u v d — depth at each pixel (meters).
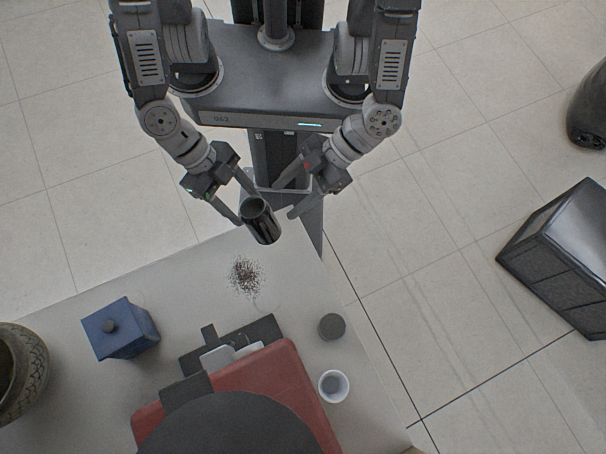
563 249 1.680
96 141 2.173
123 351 0.882
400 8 0.559
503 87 2.493
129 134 2.201
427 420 1.807
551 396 1.879
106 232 2.003
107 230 2.007
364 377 1.001
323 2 0.942
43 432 0.913
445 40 2.593
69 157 2.130
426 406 1.827
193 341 1.002
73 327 0.994
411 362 1.889
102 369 0.966
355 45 0.795
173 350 0.992
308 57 0.959
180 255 1.075
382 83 0.639
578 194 1.776
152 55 0.588
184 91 0.895
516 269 2.024
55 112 2.217
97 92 2.279
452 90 2.458
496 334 1.962
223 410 0.395
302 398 0.569
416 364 1.887
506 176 2.274
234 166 0.772
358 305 1.964
